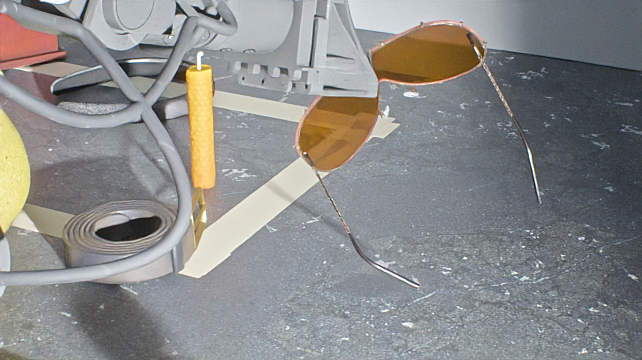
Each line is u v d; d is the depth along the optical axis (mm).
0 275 651
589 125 1217
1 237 712
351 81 930
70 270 652
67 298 933
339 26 912
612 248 998
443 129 1209
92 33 738
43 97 1286
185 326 898
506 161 1144
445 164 1139
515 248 998
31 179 1114
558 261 979
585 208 1060
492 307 919
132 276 943
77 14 722
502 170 1127
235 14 835
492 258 984
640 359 858
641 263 976
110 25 748
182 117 1238
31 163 1144
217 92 1296
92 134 1202
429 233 1021
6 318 908
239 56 904
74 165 1140
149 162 1145
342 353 866
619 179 1110
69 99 1281
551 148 1169
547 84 1313
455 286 946
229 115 1242
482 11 1399
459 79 1327
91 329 894
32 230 1028
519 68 1355
